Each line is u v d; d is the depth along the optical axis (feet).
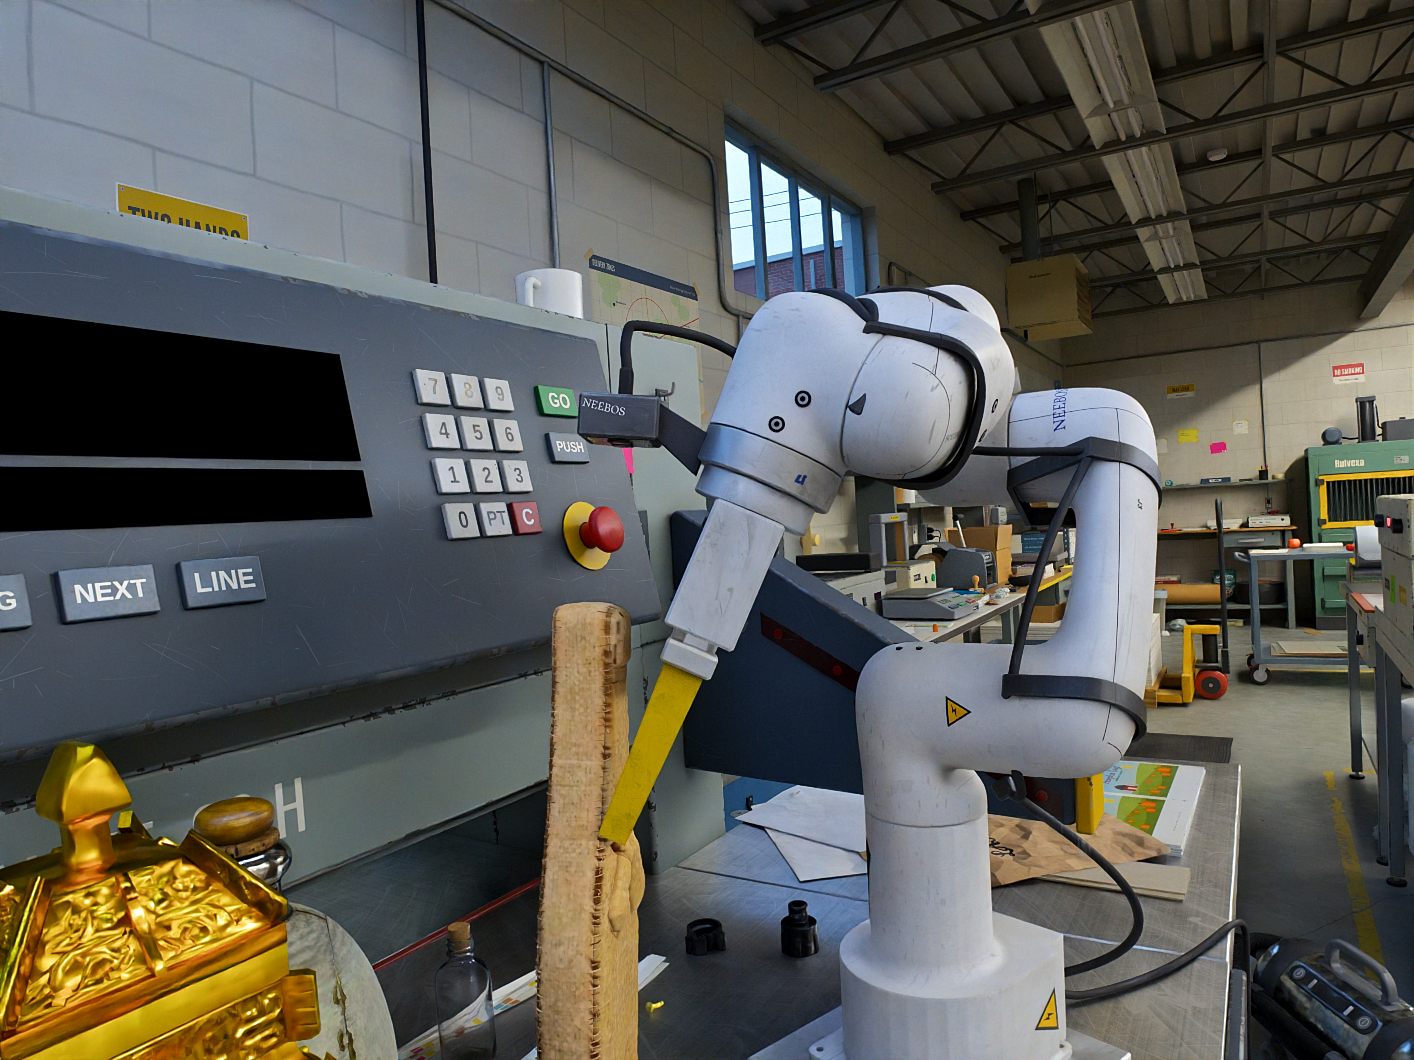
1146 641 1.737
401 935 2.788
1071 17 10.163
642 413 1.530
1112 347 29.485
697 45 10.731
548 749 2.717
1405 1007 5.438
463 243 7.380
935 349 1.439
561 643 1.559
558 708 1.552
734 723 3.211
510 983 2.378
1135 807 3.408
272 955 0.996
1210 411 28.034
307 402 1.868
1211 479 27.415
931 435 1.410
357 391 1.991
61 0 4.820
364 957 1.594
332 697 2.095
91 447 1.484
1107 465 1.853
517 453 2.375
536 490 2.399
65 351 1.487
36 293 1.474
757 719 3.161
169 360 1.639
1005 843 3.176
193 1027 0.914
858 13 11.542
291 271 2.049
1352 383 25.972
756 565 1.455
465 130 7.443
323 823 2.057
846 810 3.630
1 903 0.891
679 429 1.555
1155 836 3.103
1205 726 15.638
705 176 10.751
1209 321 27.924
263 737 1.943
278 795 1.963
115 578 1.453
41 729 1.320
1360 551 11.884
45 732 1.324
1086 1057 1.908
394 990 2.444
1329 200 20.522
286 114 6.023
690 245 10.391
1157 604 26.123
